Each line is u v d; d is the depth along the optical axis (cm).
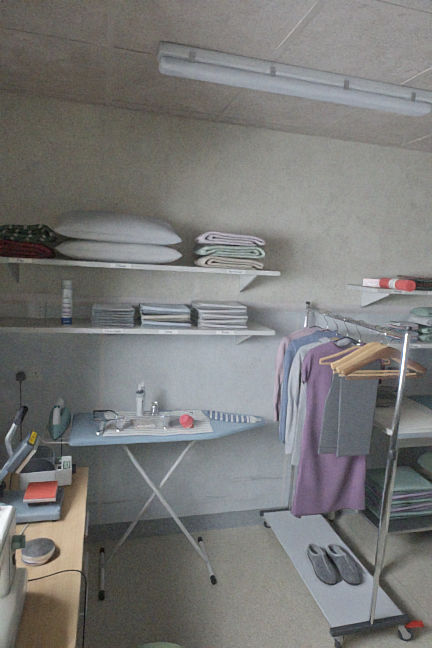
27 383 243.3
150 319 226.1
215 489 283.8
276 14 135.6
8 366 239.3
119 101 222.0
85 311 244.9
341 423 219.8
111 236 211.8
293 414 239.8
